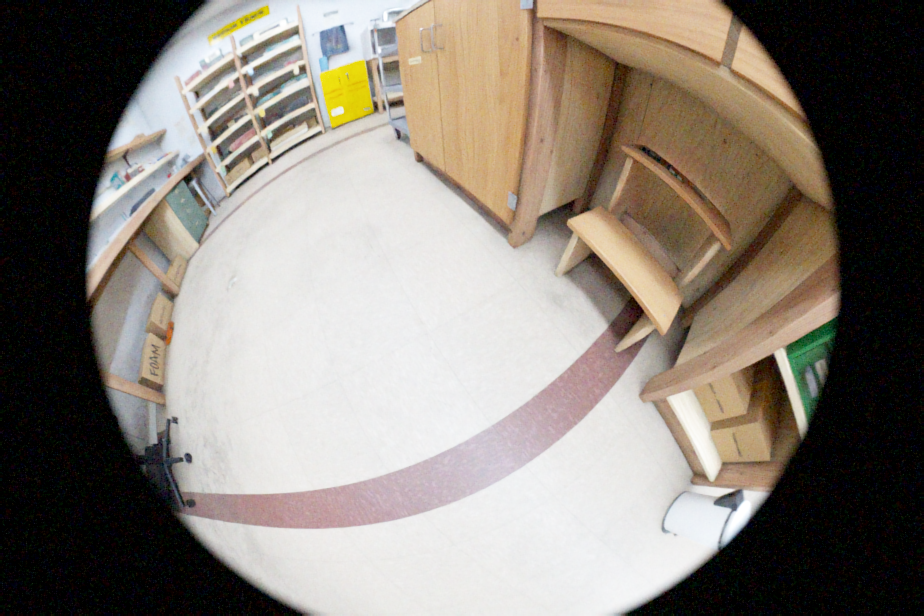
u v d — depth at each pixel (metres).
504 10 0.182
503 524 0.265
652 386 0.406
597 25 0.110
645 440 0.343
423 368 0.546
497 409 0.479
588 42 0.208
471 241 0.786
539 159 0.491
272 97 1.150
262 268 0.759
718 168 0.241
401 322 0.621
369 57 1.472
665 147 0.402
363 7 0.865
